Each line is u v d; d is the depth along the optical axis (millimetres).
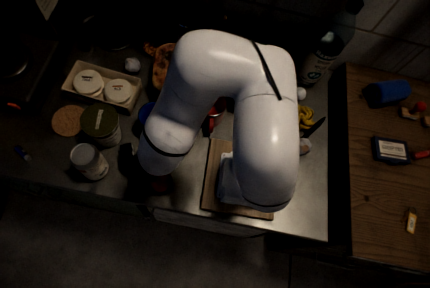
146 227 1509
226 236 1549
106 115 673
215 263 1487
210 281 1450
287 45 960
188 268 1459
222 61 293
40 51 757
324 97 919
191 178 749
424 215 802
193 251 1495
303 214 753
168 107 371
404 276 1600
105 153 743
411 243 764
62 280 1360
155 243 1484
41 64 742
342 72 1005
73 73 783
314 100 908
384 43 903
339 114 971
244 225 723
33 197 1488
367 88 923
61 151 728
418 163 869
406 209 802
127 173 730
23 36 768
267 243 1481
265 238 1574
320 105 904
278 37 935
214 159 762
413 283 1439
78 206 1502
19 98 697
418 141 902
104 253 1432
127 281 1397
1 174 687
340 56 988
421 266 743
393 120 922
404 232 774
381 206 795
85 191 698
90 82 766
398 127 913
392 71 1008
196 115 369
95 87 768
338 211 849
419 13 788
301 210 757
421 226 788
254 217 722
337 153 929
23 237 1409
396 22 827
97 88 772
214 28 733
